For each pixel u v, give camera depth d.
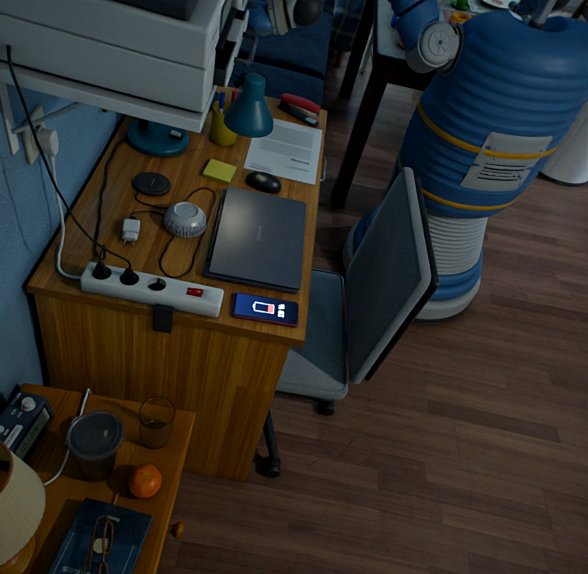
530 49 1.639
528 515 1.871
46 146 1.089
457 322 2.400
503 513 1.857
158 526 1.120
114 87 0.866
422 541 1.742
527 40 1.648
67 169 1.306
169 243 1.337
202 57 0.817
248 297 1.256
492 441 2.031
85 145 1.395
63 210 1.331
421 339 2.294
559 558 1.799
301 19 1.496
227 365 1.320
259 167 1.613
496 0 2.851
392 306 1.292
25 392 1.181
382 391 2.081
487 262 2.710
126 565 1.040
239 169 1.590
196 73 0.834
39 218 1.202
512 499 1.896
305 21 1.498
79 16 0.800
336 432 1.929
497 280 2.634
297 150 1.709
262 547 1.638
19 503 0.857
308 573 1.617
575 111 1.798
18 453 1.122
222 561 1.595
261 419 1.477
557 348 2.406
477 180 1.896
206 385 1.389
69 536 1.055
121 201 1.404
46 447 1.185
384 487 1.831
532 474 1.975
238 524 1.666
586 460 2.058
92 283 1.167
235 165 1.599
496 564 1.744
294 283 1.290
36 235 1.205
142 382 1.408
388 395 2.075
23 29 0.823
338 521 1.729
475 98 1.738
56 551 1.064
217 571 1.577
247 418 1.480
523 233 2.919
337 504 1.763
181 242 1.347
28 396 1.177
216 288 1.214
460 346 2.309
